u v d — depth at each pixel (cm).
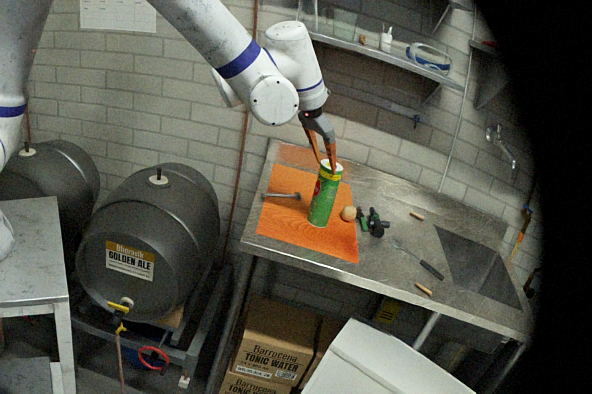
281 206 110.9
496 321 65.7
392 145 108.6
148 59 139.0
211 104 137.3
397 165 110.9
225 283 157.0
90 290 134.4
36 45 82.9
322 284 151.4
